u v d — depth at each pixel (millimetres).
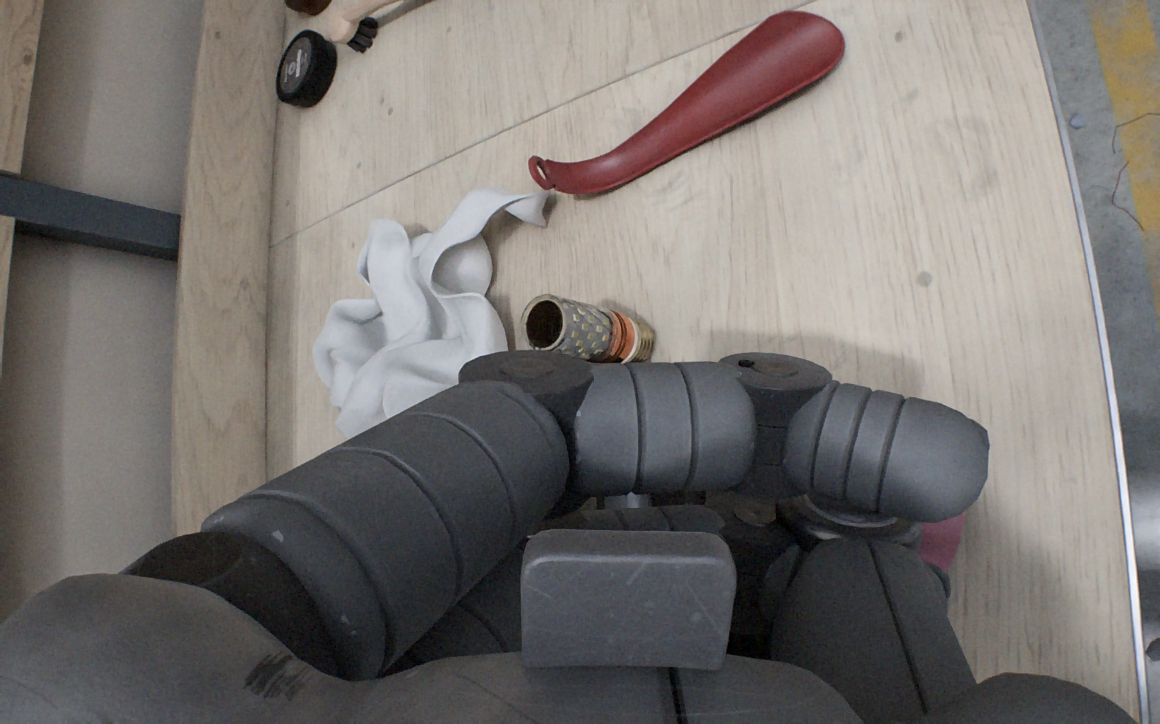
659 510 166
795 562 152
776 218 349
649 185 398
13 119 488
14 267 521
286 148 666
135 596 56
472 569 105
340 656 82
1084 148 975
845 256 326
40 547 514
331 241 597
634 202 404
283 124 676
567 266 431
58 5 561
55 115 555
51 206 513
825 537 148
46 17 553
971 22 293
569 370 143
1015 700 64
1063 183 268
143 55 624
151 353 611
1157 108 915
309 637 76
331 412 576
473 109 496
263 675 56
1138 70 931
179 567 73
